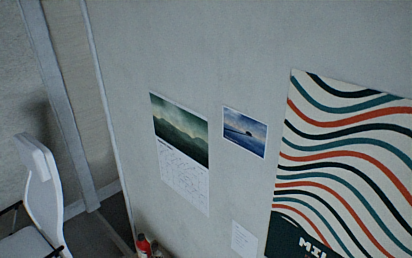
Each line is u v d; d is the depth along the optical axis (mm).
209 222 1061
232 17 625
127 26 957
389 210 528
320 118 560
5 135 2061
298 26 524
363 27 448
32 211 1819
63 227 2610
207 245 1148
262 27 580
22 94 2038
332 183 597
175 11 753
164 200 1294
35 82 2068
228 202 916
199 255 1244
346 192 580
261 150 712
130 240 2482
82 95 2349
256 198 804
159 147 1123
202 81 781
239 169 810
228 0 616
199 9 688
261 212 812
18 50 1922
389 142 482
